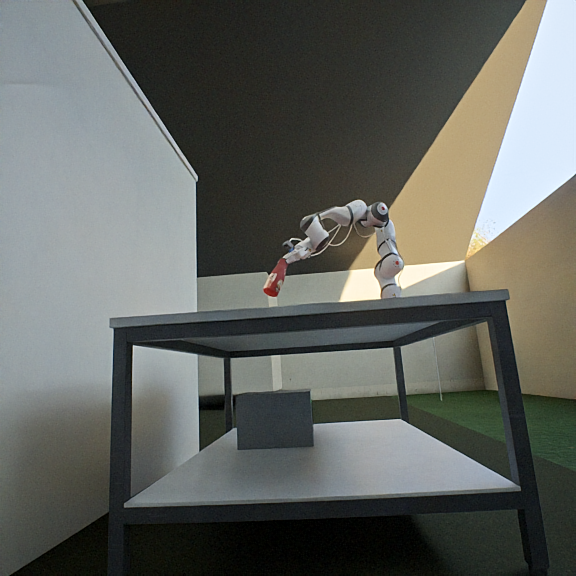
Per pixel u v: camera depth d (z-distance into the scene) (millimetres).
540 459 2291
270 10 5300
